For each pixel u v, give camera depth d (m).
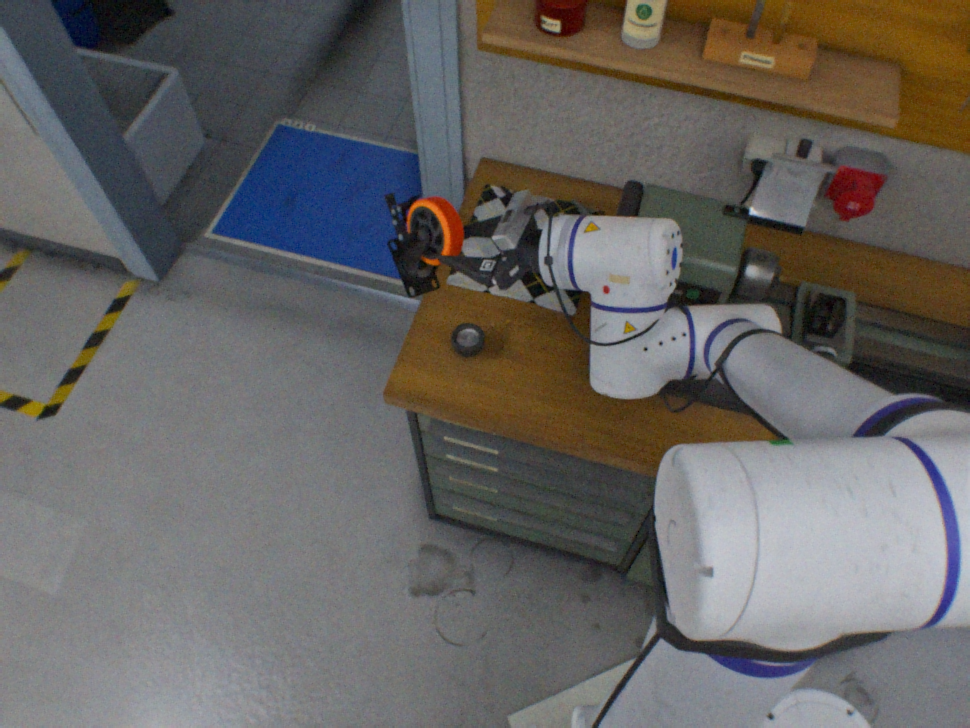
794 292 1.321
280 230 2.665
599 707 0.867
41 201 2.344
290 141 2.879
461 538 2.132
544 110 1.477
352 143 2.876
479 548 2.118
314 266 2.594
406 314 2.500
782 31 1.105
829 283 1.469
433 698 1.925
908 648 1.991
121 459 2.239
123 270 2.567
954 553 0.422
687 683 0.570
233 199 2.734
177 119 2.668
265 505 2.174
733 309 1.012
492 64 1.419
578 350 1.389
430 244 1.121
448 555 2.108
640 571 1.889
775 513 0.425
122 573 2.072
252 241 2.640
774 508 0.426
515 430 1.311
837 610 0.429
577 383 1.356
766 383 0.773
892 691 1.938
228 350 2.427
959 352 1.280
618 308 0.975
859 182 1.305
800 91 1.129
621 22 1.204
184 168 2.788
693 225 1.209
